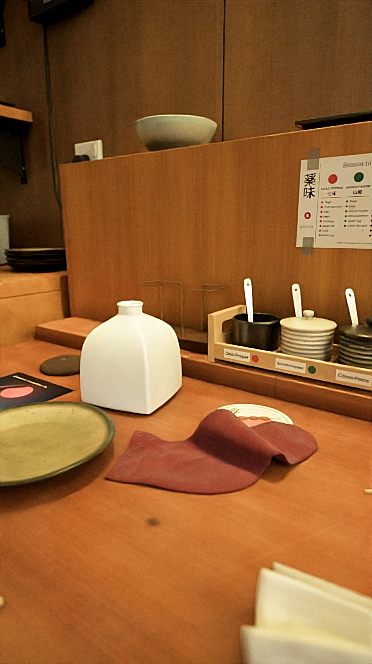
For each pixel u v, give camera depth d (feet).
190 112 2.690
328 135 1.671
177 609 0.766
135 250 2.402
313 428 1.448
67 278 2.915
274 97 2.359
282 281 1.913
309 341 1.632
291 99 2.307
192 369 1.930
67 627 0.732
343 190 1.677
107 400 1.583
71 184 2.602
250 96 2.439
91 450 1.210
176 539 0.937
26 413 1.459
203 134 2.301
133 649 0.694
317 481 1.147
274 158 1.818
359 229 1.672
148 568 0.858
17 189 3.923
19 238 4.064
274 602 0.686
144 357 1.500
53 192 3.632
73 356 2.097
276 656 0.586
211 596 0.792
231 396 1.726
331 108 2.198
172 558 0.884
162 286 2.338
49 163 3.586
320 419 1.516
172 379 1.682
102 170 2.425
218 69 2.520
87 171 2.498
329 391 1.562
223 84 2.534
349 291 1.700
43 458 1.212
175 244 2.226
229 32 2.434
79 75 3.181
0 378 1.944
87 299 2.736
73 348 2.424
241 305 2.033
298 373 1.635
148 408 1.532
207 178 2.031
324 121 1.738
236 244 2.012
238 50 2.425
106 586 0.816
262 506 1.046
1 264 3.677
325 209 1.733
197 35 2.554
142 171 2.255
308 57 2.213
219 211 2.030
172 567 0.860
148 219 2.299
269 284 1.954
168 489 1.116
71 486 1.132
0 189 4.082
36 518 1.008
